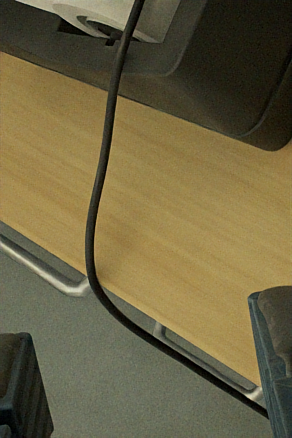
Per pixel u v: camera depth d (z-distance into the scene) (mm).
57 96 544
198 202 475
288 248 443
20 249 919
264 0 433
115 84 456
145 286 473
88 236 475
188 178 483
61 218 512
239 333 440
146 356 1622
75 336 1703
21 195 531
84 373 1668
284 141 460
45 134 538
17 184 535
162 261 473
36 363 245
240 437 1493
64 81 546
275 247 447
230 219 463
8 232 1860
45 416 248
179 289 463
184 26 426
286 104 451
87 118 528
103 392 1637
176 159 490
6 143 550
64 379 1683
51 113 542
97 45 479
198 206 474
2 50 538
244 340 438
